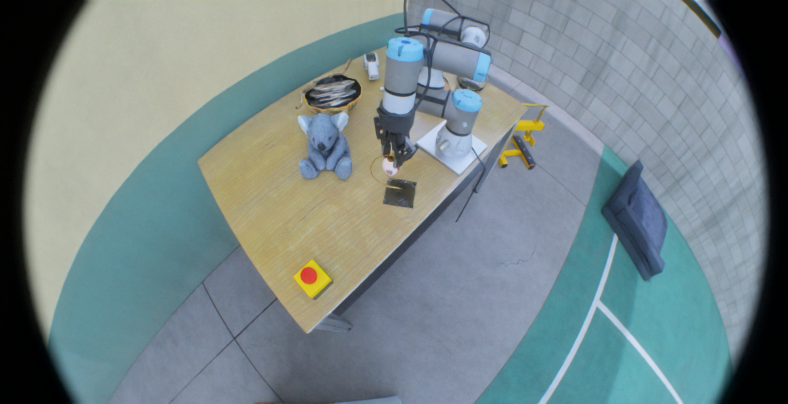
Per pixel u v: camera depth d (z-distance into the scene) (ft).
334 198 2.413
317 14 2.680
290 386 3.415
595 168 6.122
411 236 4.025
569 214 5.276
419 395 3.497
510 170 5.768
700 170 3.548
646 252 4.178
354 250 2.180
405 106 1.473
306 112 2.993
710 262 3.876
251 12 1.975
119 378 2.293
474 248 4.795
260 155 2.642
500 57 7.866
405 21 1.321
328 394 3.422
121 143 1.537
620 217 4.789
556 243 4.902
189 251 3.453
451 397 3.477
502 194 5.422
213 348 3.518
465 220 5.073
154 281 2.931
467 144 2.559
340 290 2.010
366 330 4.010
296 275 1.871
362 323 4.063
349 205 2.384
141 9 0.823
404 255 4.679
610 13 3.613
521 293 4.381
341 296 1.987
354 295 3.548
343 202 2.396
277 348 3.720
